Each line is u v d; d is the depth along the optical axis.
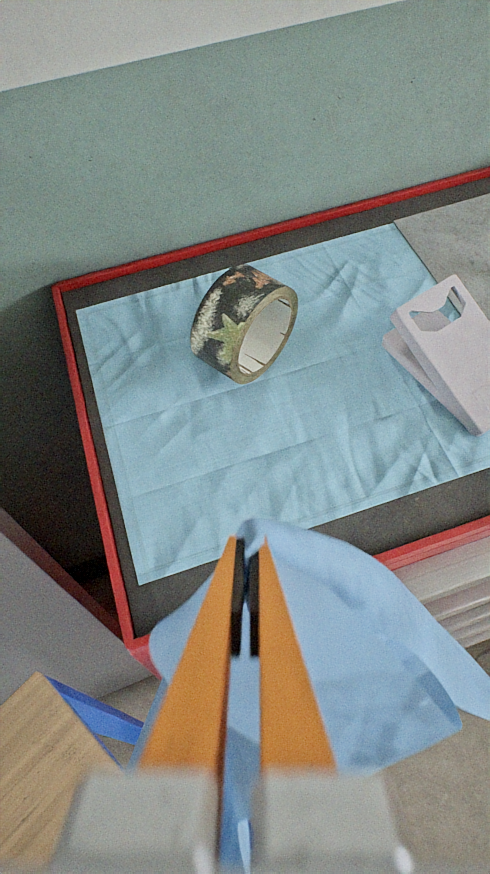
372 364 0.655
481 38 0.656
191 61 0.578
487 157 0.799
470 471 0.580
